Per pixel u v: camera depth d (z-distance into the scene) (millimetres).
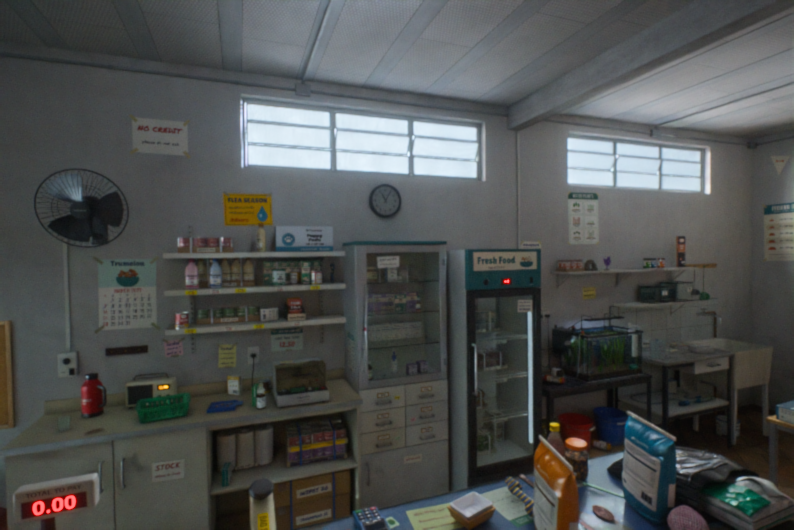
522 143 3504
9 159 2313
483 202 3381
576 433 3351
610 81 2502
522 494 1402
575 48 2479
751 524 1225
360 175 3017
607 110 3569
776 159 4347
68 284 2409
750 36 2366
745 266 4550
